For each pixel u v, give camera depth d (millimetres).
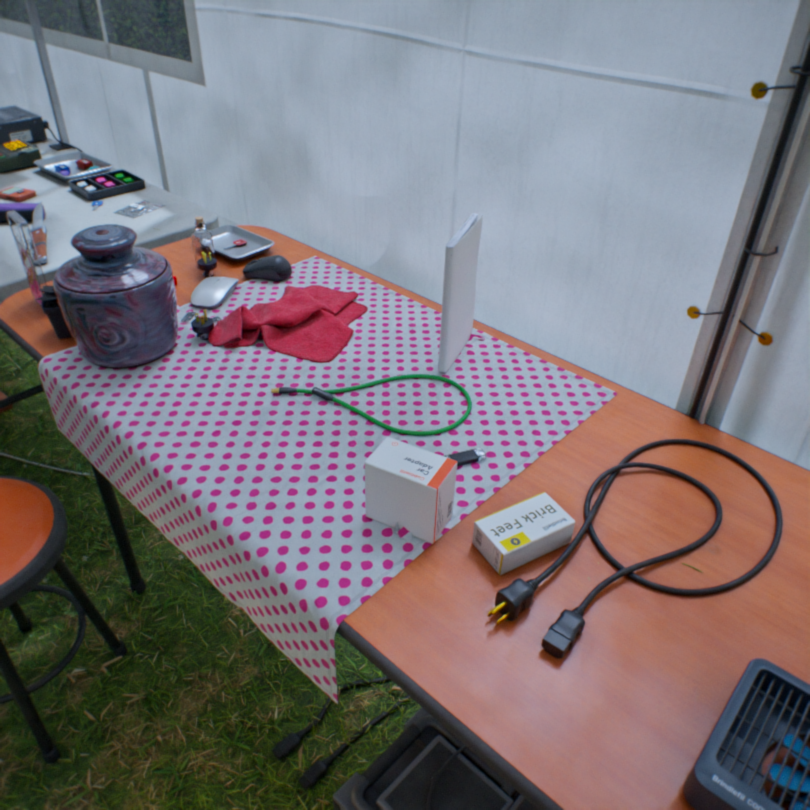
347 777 1274
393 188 1248
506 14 950
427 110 1118
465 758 1082
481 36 992
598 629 684
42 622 1533
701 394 953
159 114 1710
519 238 1099
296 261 1381
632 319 1018
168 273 1022
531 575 739
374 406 983
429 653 658
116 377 1028
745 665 653
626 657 659
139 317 993
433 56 1066
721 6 765
